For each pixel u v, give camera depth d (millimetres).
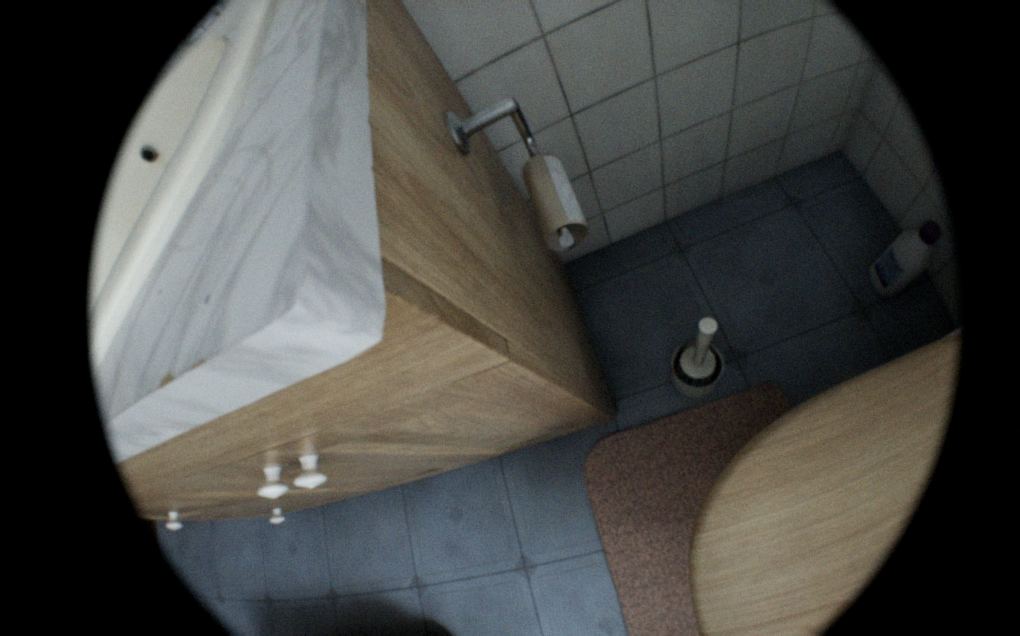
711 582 341
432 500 957
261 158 141
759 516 345
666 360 872
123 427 139
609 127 665
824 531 318
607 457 838
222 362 114
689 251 937
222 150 161
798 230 857
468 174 378
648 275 954
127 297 148
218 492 521
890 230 776
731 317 852
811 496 333
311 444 354
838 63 620
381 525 983
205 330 117
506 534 867
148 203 155
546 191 379
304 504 872
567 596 777
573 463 869
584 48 520
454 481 954
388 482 847
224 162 155
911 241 598
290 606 994
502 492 903
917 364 332
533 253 586
